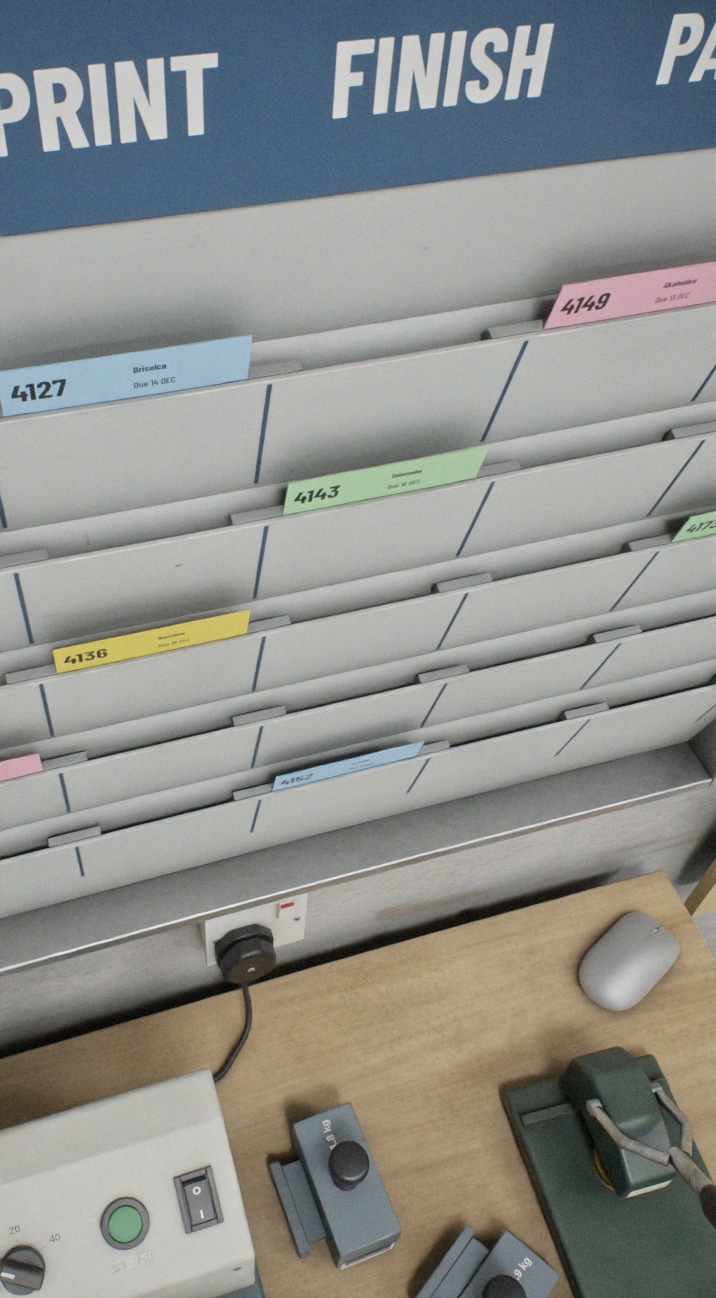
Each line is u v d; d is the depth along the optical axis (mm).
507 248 463
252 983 1035
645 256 495
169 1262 722
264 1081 958
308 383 470
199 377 451
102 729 633
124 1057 967
